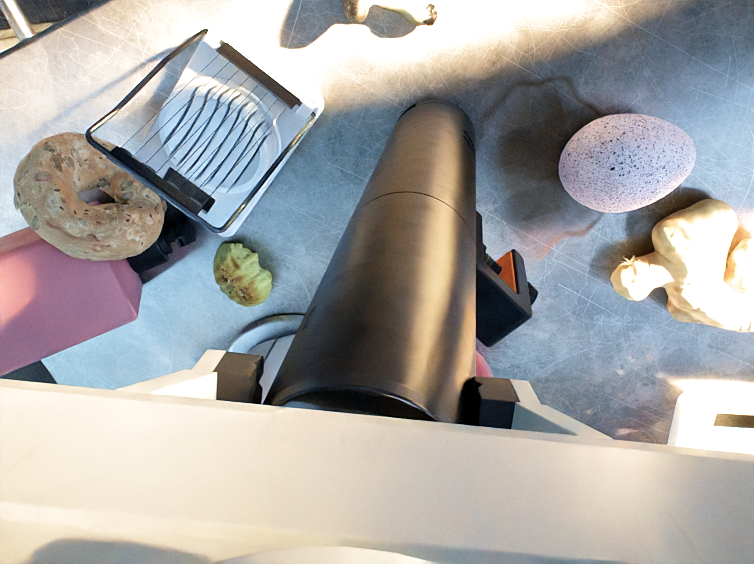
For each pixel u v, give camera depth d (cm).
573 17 38.4
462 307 19.3
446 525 8.9
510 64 40.1
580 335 48.0
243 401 15.4
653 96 39.7
